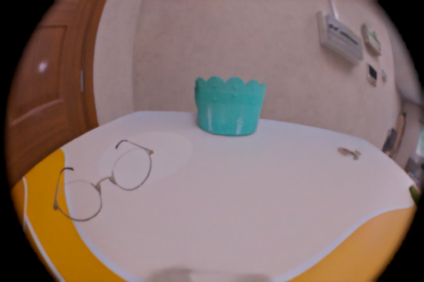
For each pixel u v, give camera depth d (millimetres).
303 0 263
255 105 254
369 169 129
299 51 450
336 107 516
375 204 51
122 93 607
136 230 71
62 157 120
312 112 572
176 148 208
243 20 435
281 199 113
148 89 674
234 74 577
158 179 134
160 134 263
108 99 505
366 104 414
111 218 72
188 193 120
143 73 632
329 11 227
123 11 313
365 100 407
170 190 121
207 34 499
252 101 244
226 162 178
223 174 153
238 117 252
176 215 94
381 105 335
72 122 292
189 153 196
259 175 152
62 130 237
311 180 136
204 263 57
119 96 587
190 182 136
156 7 418
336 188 112
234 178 147
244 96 233
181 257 59
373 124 437
